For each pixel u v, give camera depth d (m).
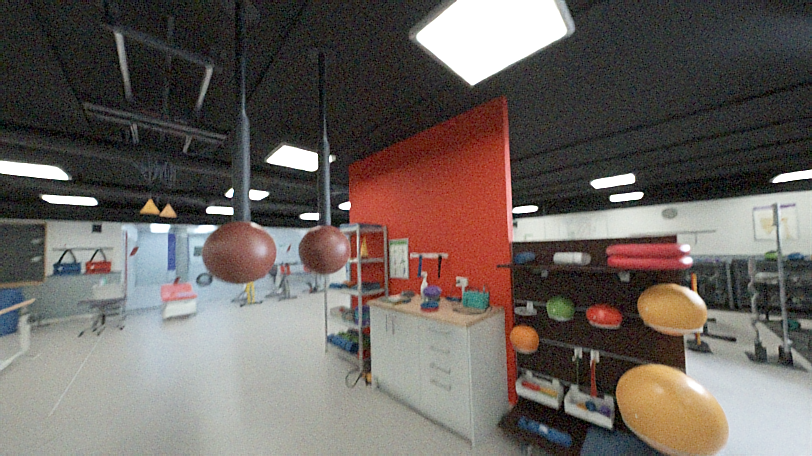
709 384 2.547
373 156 3.625
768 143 3.673
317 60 1.789
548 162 4.233
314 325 4.957
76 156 3.387
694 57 1.888
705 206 5.874
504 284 2.263
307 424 2.138
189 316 5.975
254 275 1.279
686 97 2.417
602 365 1.777
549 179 5.361
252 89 2.104
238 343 4.098
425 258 2.922
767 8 1.501
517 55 1.442
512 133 3.086
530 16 1.198
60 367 3.399
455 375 1.920
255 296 8.410
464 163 2.560
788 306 5.094
